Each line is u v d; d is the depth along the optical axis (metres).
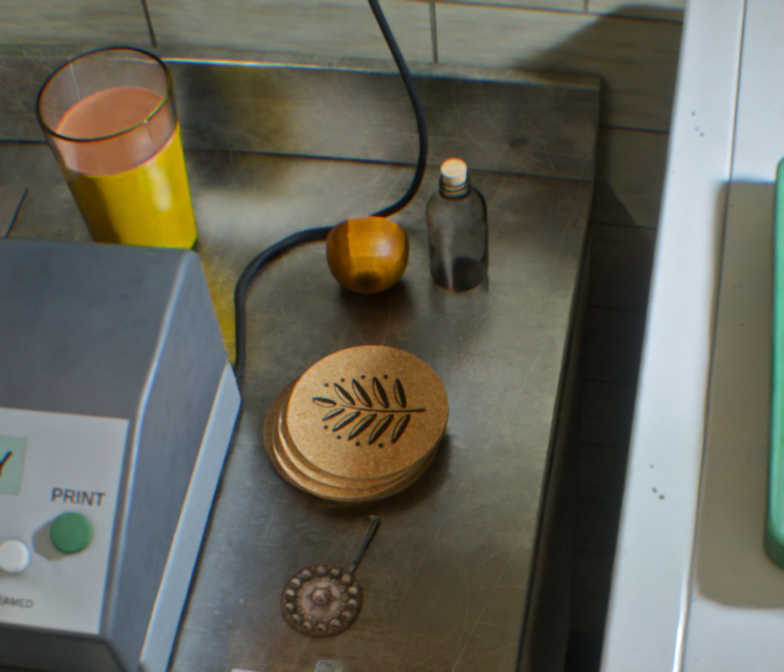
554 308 0.943
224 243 0.971
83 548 0.725
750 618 0.634
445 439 0.900
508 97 0.927
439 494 0.883
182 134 0.996
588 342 1.187
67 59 0.936
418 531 0.872
